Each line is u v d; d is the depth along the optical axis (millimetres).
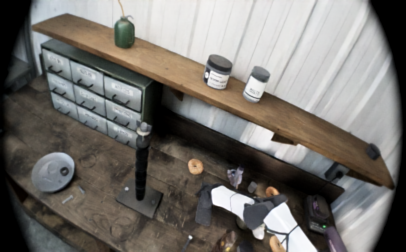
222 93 728
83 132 955
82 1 874
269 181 1098
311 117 821
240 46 806
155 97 914
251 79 706
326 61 737
